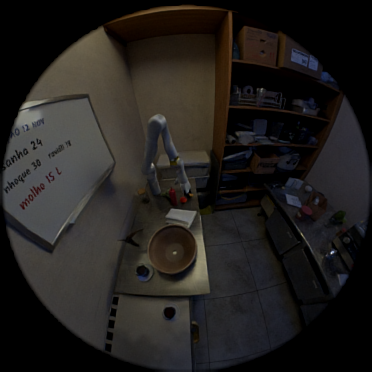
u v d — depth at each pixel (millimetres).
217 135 1333
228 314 932
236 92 868
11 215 183
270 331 714
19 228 202
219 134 1249
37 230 265
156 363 299
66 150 411
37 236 258
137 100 1207
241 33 551
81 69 410
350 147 783
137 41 775
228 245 1546
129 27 532
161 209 957
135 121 1207
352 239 536
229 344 701
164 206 981
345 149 852
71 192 438
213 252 1491
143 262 640
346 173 881
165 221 865
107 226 685
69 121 409
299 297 726
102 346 334
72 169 448
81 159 502
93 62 478
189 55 918
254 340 685
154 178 984
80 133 485
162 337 406
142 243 736
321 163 1234
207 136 1567
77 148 474
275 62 641
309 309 574
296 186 1315
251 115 1352
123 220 886
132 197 1082
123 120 945
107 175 657
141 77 1040
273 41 523
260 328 764
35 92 224
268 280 1129
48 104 288
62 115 366
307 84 882
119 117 876
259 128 1211
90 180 565
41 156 296
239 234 1655
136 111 1227
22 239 210
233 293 1090
